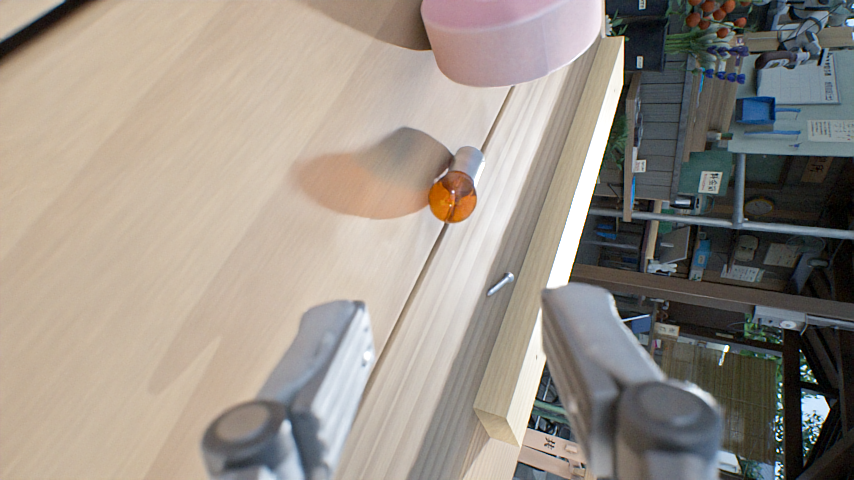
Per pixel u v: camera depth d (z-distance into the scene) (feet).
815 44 8.288
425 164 0.699
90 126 0.302
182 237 0.368
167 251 0.359
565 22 0.531
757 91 10.586
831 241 14.273
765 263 18.172
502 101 0.949
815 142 9.296
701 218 9.185
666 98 7.779
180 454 0.392
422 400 0.796
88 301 0.314
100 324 0.323
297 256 0.484
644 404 0.194
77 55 0.290
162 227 0.353
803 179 14.829
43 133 0.280
